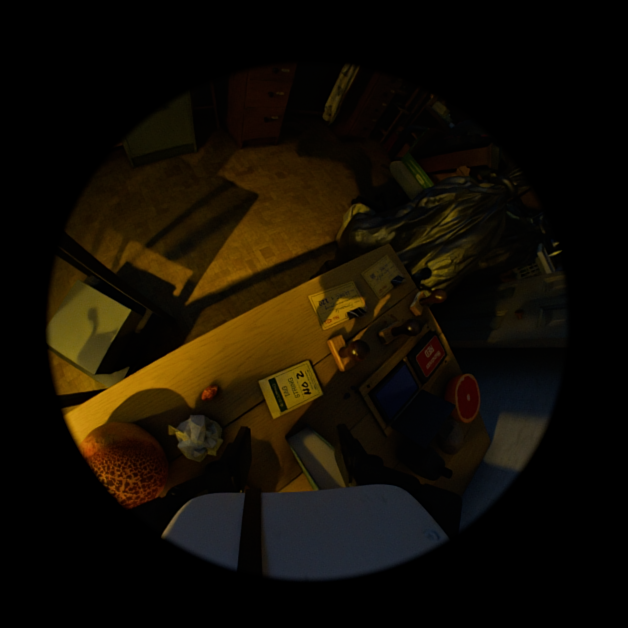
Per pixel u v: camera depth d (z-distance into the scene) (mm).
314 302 324
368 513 54
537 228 527
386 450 309
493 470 354
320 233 1316
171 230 974
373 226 584
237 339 272
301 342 303
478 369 731
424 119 1590
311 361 302
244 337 276
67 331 519
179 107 789
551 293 531
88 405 184
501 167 1514
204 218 1056
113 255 835
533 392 450
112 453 142
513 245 576
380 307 374
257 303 1054
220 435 223
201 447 192
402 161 1093
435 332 390
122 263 846
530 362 551
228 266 1044
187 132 957
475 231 419
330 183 1488
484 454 400
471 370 757
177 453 210
